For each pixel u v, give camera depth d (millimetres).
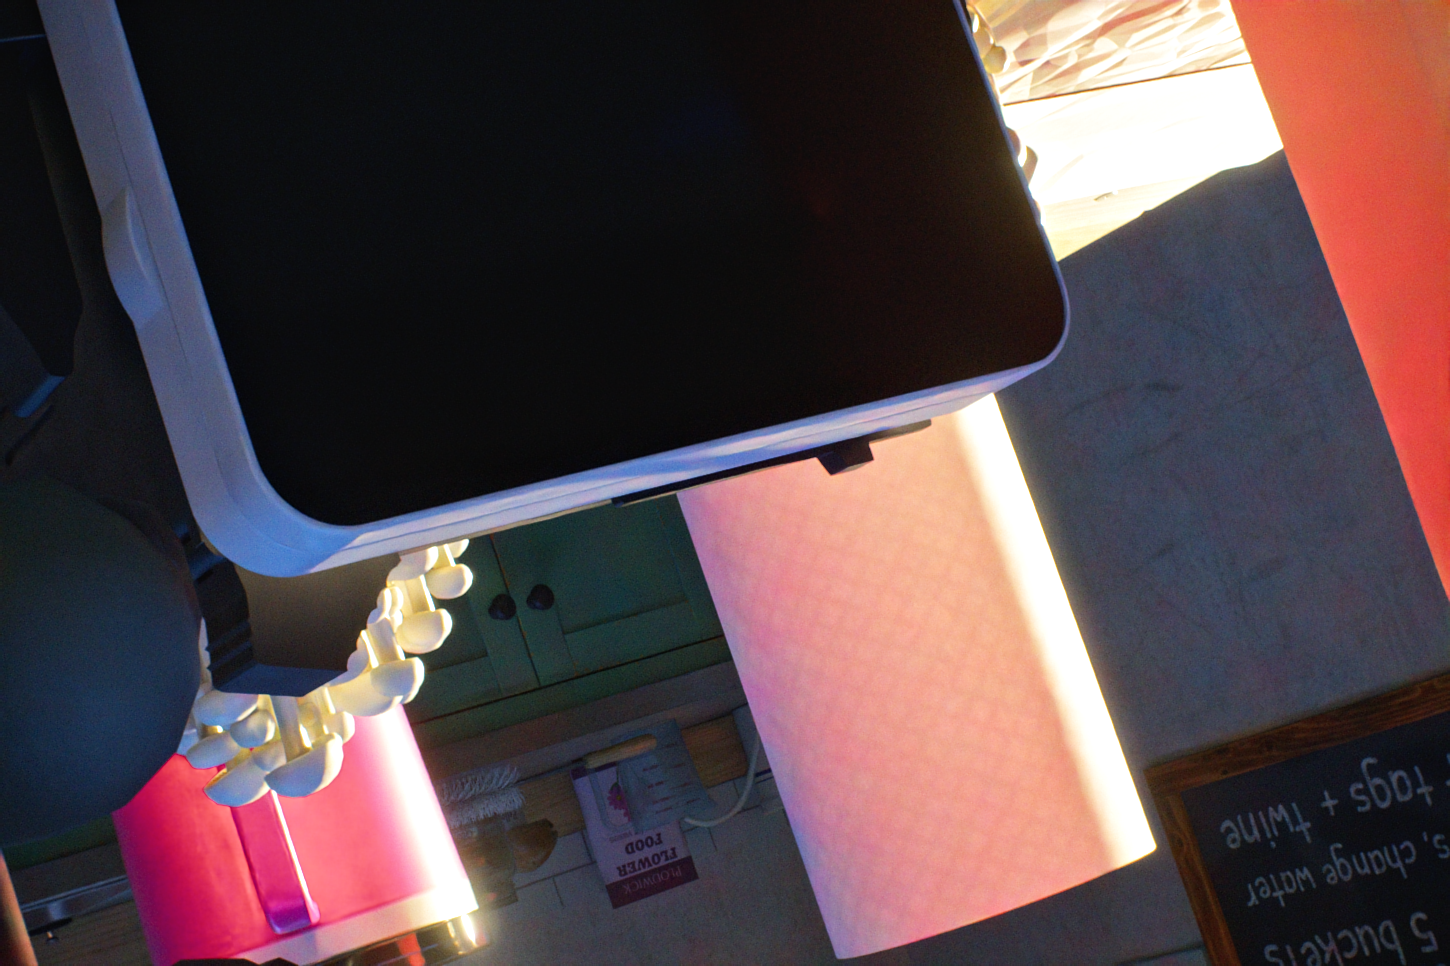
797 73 376
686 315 353
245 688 349
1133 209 983
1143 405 3575
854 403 364
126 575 109
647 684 3339
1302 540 3399
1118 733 3734
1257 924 3577
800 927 4098
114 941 3427
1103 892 3819
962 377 376
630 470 343
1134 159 826
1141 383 3571
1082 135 761
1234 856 3588
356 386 323
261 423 314
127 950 3433
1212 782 3595
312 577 345
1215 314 3443
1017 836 877
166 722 110
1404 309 534
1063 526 3742
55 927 3296
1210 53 715
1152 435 3573
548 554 3319
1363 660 3356
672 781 3622
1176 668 3620
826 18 383
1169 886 3710
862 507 891
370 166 333
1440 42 445
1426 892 3332
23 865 2794
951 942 4112
